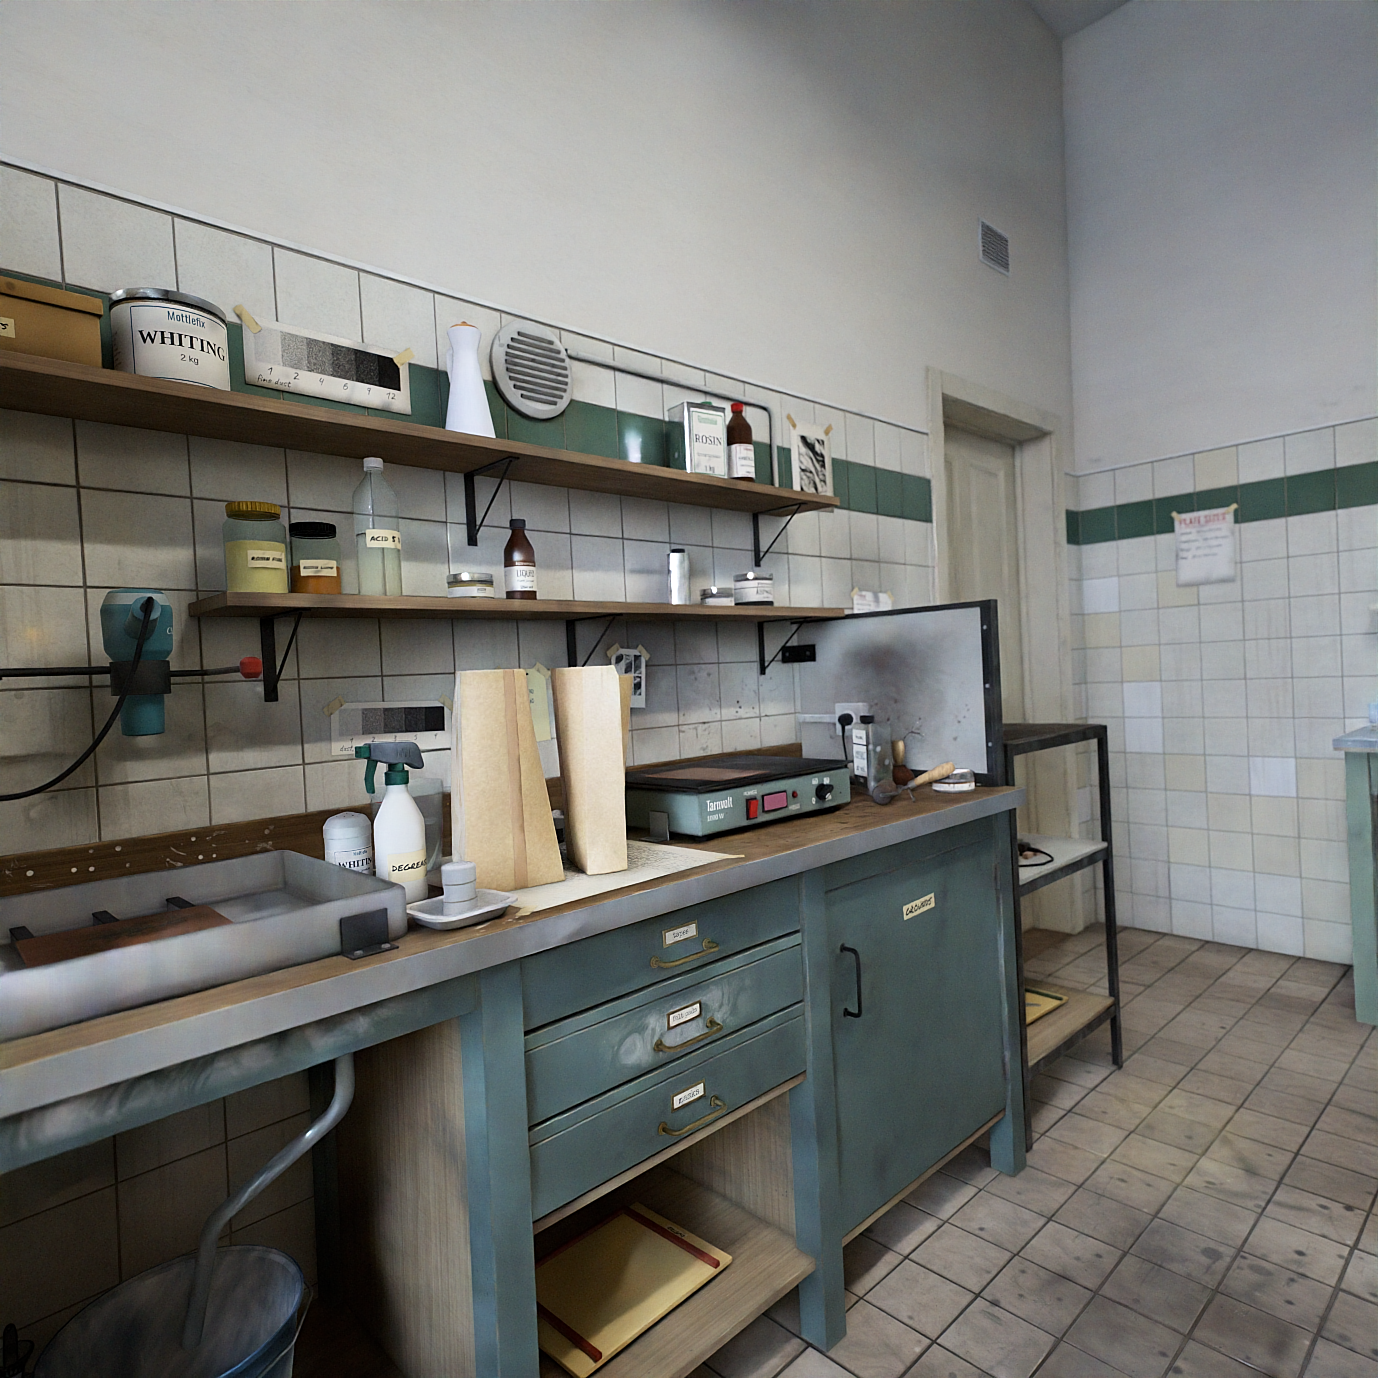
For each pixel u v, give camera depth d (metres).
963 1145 1.919
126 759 1.389
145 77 1.441
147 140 1.440
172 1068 0.874
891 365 2.928
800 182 2.612
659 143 2.221
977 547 3.638
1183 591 3.634
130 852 1.373
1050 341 3.777
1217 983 3.171
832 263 2.713
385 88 1.722
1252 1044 2.679
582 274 2.043
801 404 2.581
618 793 1.376
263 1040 0.932
